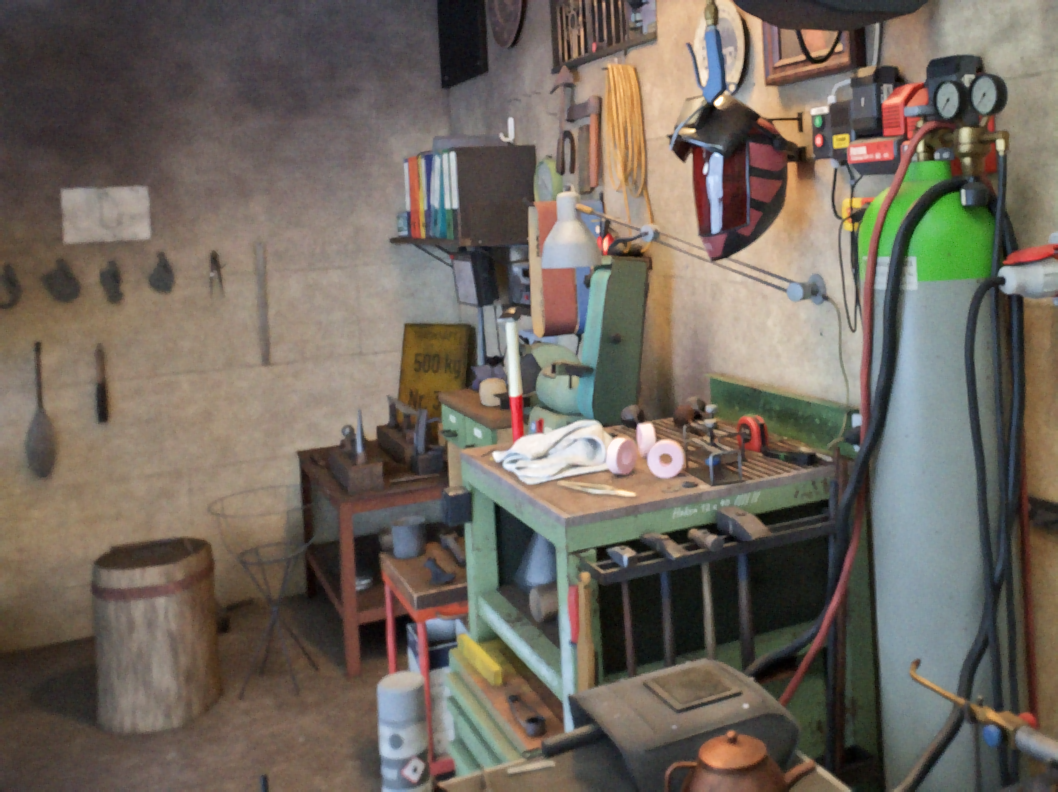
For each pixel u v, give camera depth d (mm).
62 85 4252
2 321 4147
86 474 4265
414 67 4879
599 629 1983
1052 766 1307
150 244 4382
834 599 1849
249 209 4554
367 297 4767
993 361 1661
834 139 2217
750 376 2690
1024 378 1732
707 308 2869
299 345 4635
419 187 4253
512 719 2111
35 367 4147
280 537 4586
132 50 4365
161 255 4400
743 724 1639
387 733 1541
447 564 2966
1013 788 1560
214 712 3541
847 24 2002
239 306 4529
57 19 4248
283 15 4629
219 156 4505
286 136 4626
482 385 3548
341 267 4719
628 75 3146
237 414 4518
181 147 4440
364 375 4755
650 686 1730
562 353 3338
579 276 3356
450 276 4936
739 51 2623
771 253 2576
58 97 4245
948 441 1697
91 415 4277
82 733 3441
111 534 4301
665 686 1722
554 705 2161
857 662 2241
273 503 4576
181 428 4422
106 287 4294
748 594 2026
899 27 2122
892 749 1775
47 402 4210
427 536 4644
